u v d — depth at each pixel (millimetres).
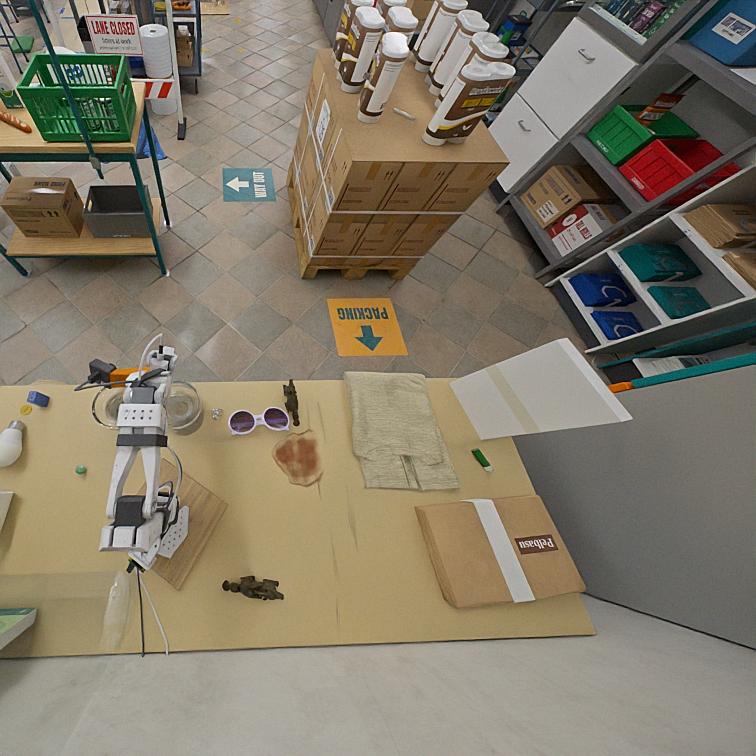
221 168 2309
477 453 541
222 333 1675
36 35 3253
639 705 317
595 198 1674
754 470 399
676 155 1448
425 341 1673
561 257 1773
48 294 1772
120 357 1603
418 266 1911
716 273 1382
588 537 580
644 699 325
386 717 310
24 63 2979
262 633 437
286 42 3275
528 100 1915
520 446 708
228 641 433
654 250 1450
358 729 296
